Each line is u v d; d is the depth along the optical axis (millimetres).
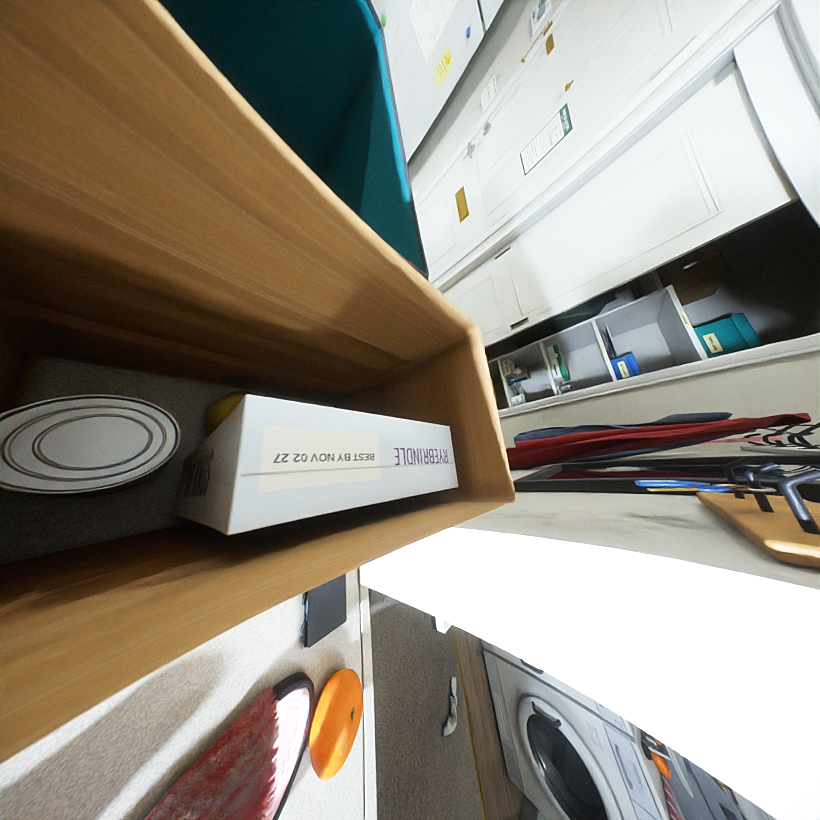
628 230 1365
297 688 314
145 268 166
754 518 216
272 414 121
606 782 1502
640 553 189
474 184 2059
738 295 1603
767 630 160
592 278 1438
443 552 306
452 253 2150
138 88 102
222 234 146
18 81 105
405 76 2000
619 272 1363
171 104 105
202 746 270
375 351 288
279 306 202
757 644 162
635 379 1235
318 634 343
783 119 1133
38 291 185
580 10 1680
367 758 374
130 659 56
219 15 304
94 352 252
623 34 1508
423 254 265
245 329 228
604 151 1453
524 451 1068
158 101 104
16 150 121
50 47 98
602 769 1518
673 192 1283
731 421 774
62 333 226
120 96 104
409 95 2077
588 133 1536
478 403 248
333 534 139
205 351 259
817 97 1098
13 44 99
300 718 313
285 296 192
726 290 1631
